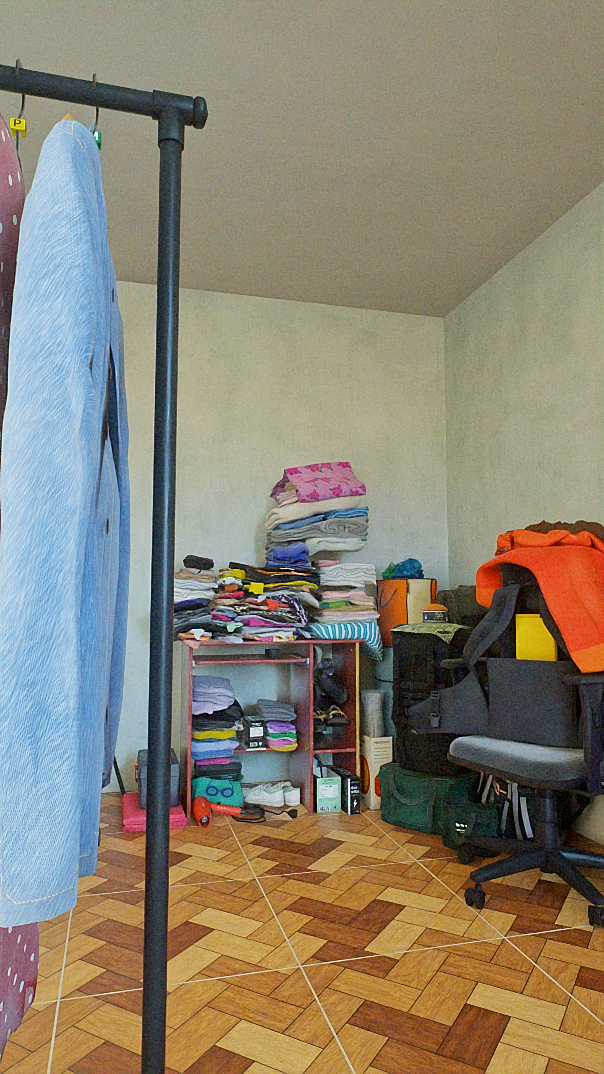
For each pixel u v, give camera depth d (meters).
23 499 0.496
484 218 3.007
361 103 2.308
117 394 0.789
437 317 4.064
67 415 0.516
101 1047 1.457
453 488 3.901
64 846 0.508
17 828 0.496
